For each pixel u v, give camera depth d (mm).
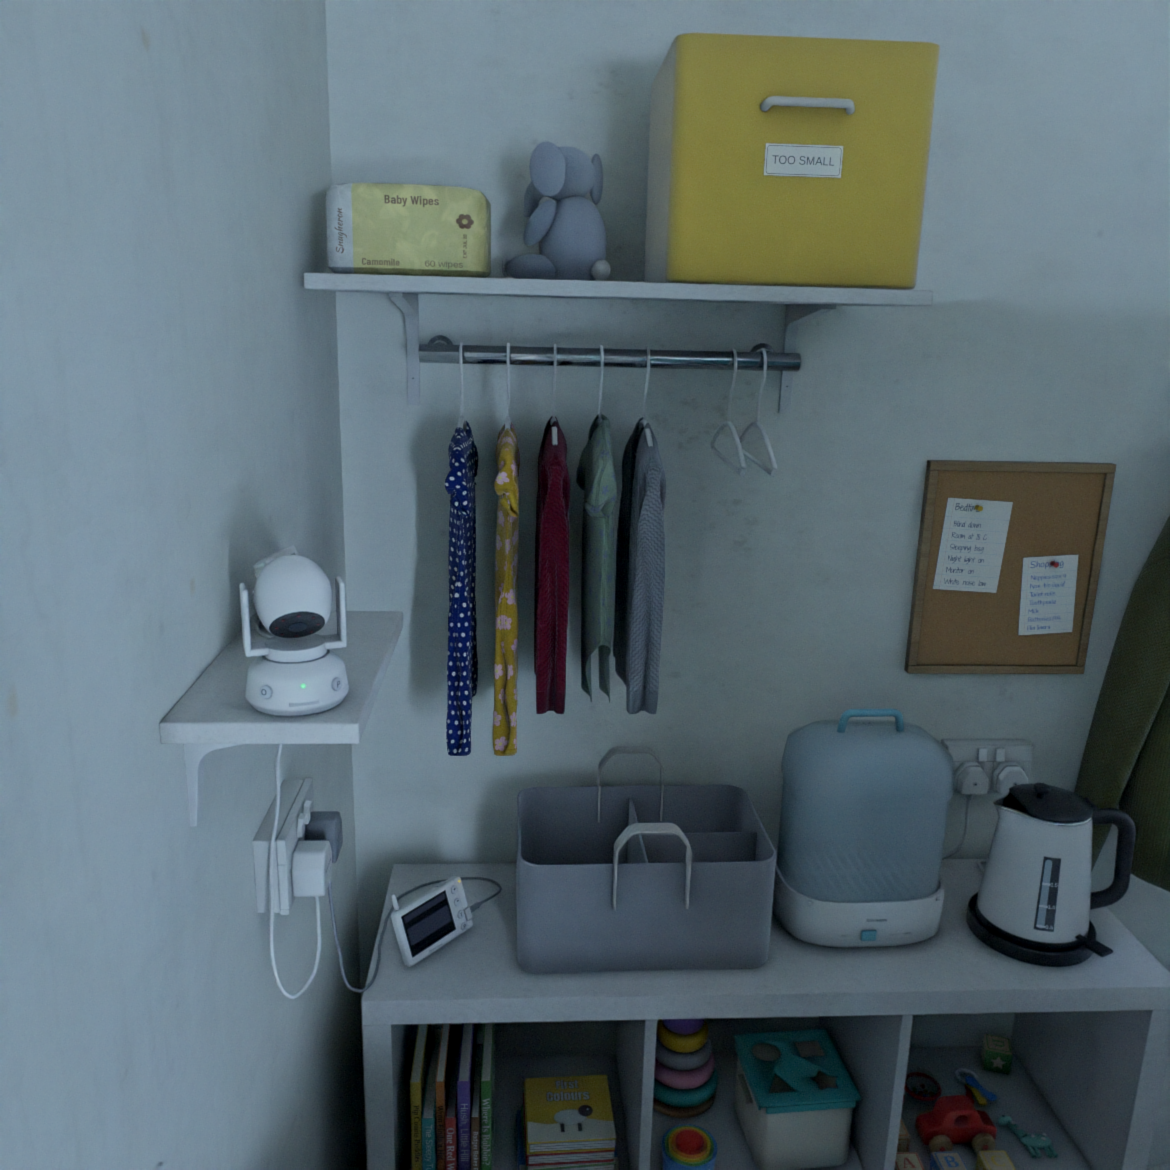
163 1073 799
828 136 1188
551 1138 1518
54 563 604
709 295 1219
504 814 1726
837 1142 1589
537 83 1442
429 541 1599
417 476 1572
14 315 554
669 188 1210
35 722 583
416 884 1656
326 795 1461
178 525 822
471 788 1710
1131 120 1503
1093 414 1612
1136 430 1623
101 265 668
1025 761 1723
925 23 1453
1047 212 1529
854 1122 1641
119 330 698
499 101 1444
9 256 548
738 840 1542
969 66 1471
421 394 1541
